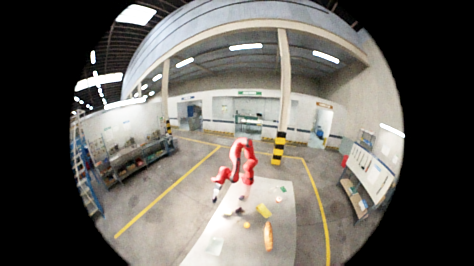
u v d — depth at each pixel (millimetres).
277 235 520
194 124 6868
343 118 3098
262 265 238
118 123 1430
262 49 3982
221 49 4054
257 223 689
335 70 3098
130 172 1591
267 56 4702
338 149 3644
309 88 6439
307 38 1894
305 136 4328
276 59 4506
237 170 872
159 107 3038
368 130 1310
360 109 1764
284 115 2683
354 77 1619
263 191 1119
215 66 6732
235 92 4891
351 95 2285
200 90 10080
